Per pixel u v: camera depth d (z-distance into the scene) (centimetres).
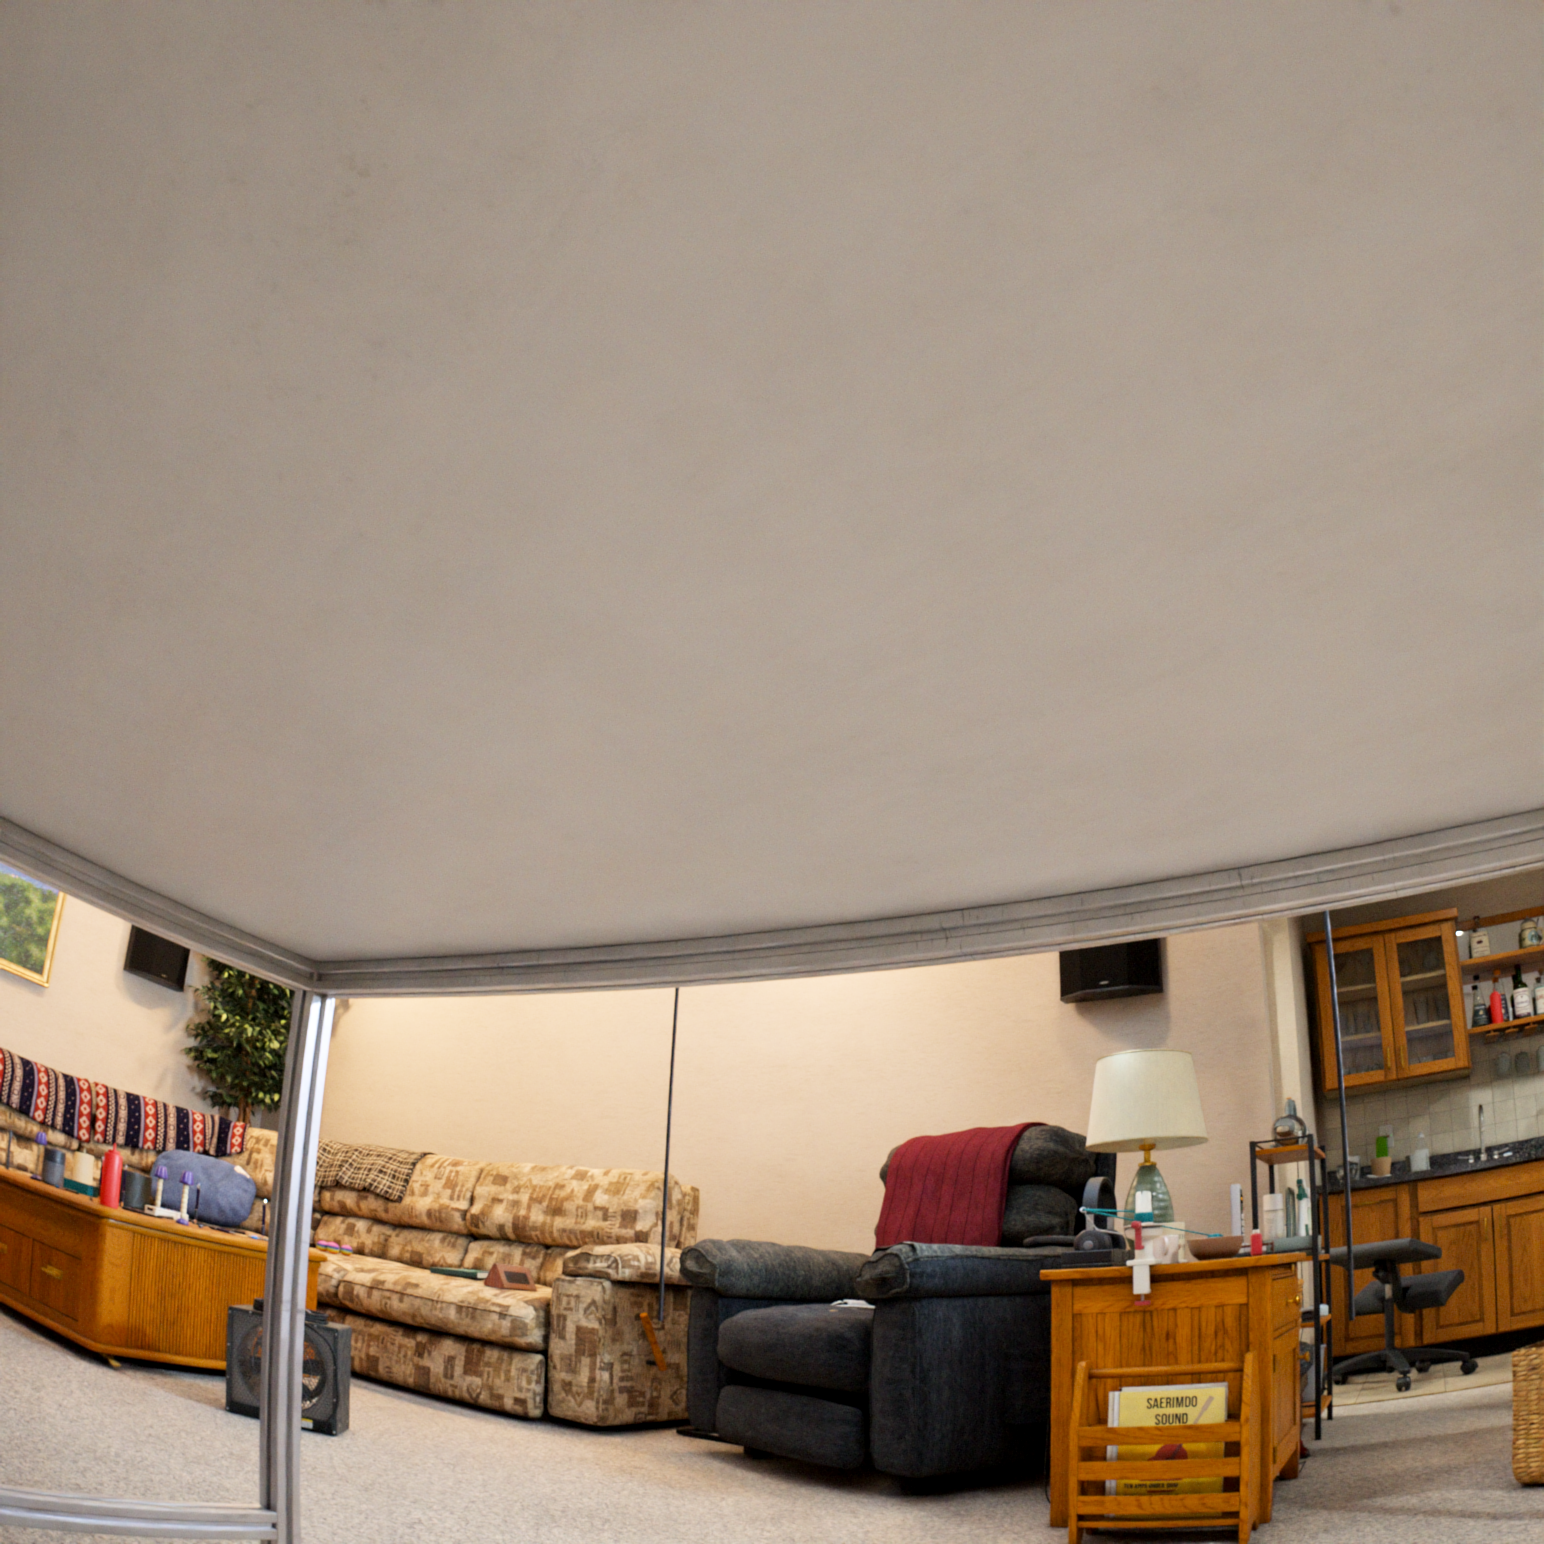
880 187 36.1
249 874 98.3
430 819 83.0
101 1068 468.3
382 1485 187.3
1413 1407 313.2
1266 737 69.1
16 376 41.6
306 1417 227.3
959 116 33.7
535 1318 327.0
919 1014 450.5
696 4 30.3
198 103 31.5
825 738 69.5
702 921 101.3
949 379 43.8
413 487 49.3
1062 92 32.8
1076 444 46.8
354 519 51.3
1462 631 58.6
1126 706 65.8
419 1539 152.6
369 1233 432.9
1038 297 40.1
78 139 31.8
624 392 44.4
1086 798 76.8
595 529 52.0
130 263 37.0
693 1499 223.8
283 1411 98.8
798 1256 328.2
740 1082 464.6
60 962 463.3
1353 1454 249.5
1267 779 74.4
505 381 43.7
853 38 31.4
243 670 64.1
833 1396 309.0
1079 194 36.2
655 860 88.2
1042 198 36.4
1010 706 65.8
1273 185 35.4
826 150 34.9
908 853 85.6
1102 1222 313.0
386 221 36.6
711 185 36.0
